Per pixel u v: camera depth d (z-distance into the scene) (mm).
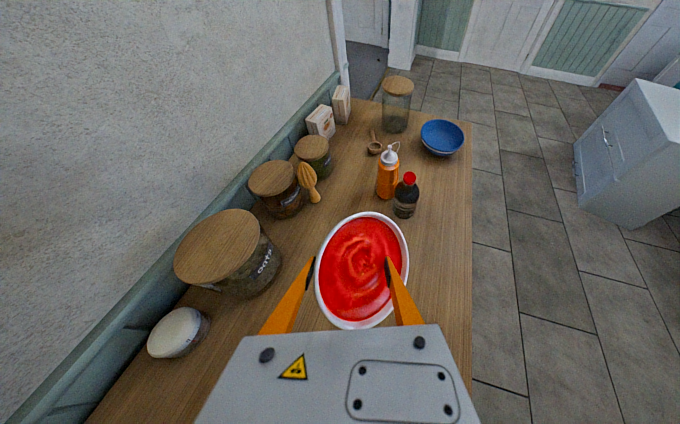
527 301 1236
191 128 407
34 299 270
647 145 1291
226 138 484
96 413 333
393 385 95
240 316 423
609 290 1311
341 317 200
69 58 257
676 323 1224
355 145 756
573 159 1992
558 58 2952
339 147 743
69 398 316
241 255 356
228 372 93
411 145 779
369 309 214
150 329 409
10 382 266
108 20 280
